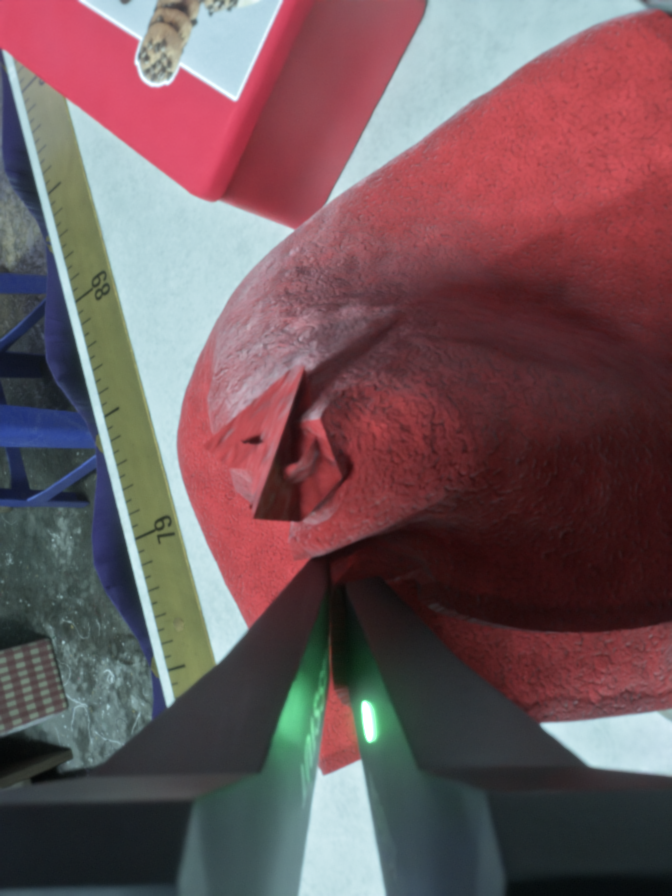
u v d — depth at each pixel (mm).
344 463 105
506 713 77
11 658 1540
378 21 196
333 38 189
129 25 204
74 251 295
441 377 113
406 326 134
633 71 164
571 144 175
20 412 1156
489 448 110
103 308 285
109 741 1520
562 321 160
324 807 229
